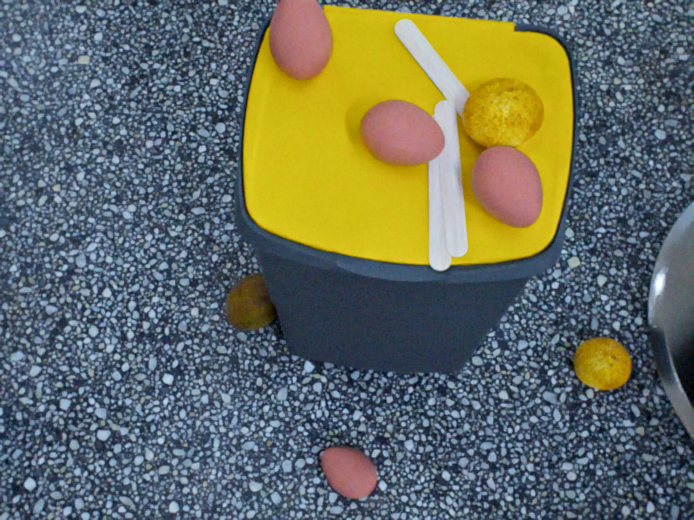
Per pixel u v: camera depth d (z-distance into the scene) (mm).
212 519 1211
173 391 1270
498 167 807
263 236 855
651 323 1299
